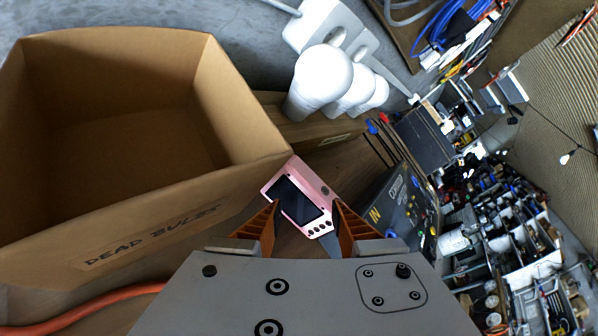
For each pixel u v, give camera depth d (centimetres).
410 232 23.3
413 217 26.5
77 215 8.5
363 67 24.3
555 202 143.9
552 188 144.6
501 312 103.6
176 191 6.5
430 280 5.6
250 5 15.2
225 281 6.1
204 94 16.8
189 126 19.2
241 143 14.7
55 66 5.8
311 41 19.8
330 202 17.9
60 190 8.1
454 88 145.0
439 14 24.8
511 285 144.8
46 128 7.9
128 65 11.1
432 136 75.4
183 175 16.2
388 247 8.3
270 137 12.4
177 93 17.7
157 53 12.3
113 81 11.1
